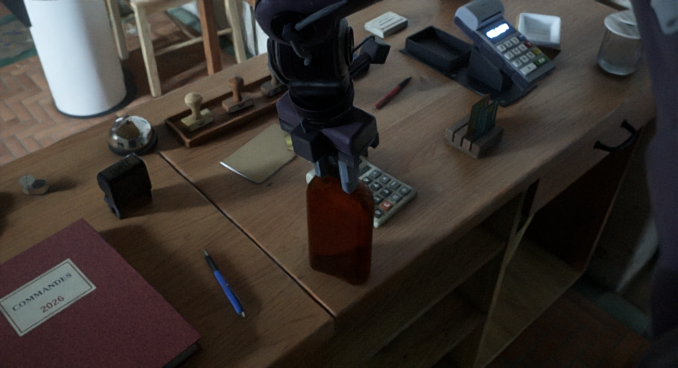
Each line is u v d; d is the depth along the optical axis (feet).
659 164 0.826
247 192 3.406
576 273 6.427
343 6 1.637
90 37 8.201
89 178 3.484
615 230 6.256
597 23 4.811
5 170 3.530
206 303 2.862
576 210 6.116
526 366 6.007
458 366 5.620
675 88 0.873
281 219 3.256
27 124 8.769
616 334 6.271
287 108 2.286
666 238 0.794
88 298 2.775
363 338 3.791
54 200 3.354
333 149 2.263
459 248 4.327
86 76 8.467
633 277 6.825
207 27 7.899
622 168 5.505
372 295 2.947
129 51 10.221
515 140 3.750
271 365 2.636
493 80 4.100
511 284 6.318
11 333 2.635
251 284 2.942
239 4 9.774
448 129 3.668
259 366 2.627
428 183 3.466
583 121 3.891
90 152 3.649
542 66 3.903
